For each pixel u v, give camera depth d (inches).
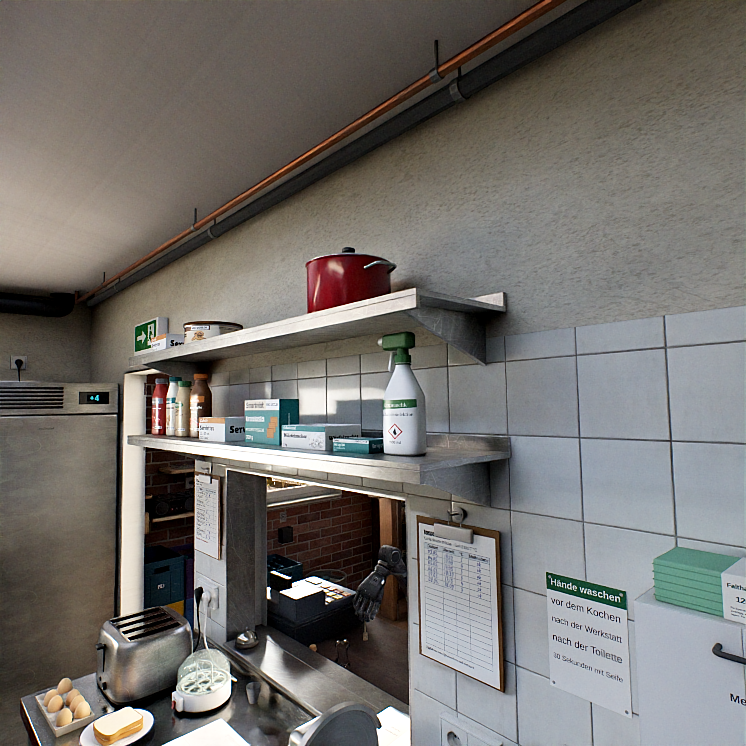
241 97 47.24
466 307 39.26
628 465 34.44
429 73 39.98
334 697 60.33
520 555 40.16
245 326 73.88
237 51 41.12
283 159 59.23
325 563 183.06
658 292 33.41
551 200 39.21
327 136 54.33
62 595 103.89
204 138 54.32
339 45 40.64
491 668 40.84
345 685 62.88
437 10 37.19
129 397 113.99
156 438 68.04
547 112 39.71
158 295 99.86
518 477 40.52
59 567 103.83
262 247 71.06
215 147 56.23
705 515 31.06
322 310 41.83
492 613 40.94
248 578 77.95
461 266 45.38
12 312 119.17
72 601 105.02
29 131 52.38
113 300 121.50
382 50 41.29
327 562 183.62
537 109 40.35
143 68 42.98
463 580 43.13
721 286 30.84
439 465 34.80
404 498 49.56
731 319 30.41
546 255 39.37
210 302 82.65
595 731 35.46
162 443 66.39
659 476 33.01
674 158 32.97
